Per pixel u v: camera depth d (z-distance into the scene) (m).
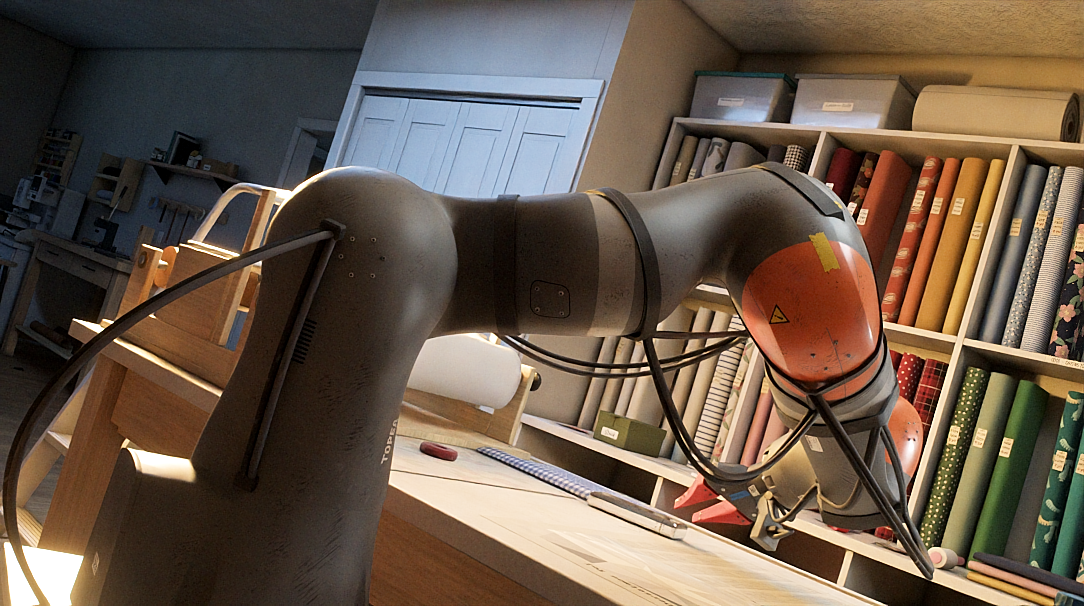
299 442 0.778
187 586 0.768
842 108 3.293
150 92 7.707
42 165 8.726
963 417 2.811
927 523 2.799
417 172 4.123
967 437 2.814
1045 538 2.597
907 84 3.213
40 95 8.874
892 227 3.283
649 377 3.596
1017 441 2.735
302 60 6.305
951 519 2.758
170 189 7.058
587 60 3.589
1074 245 2.747
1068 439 2.623
